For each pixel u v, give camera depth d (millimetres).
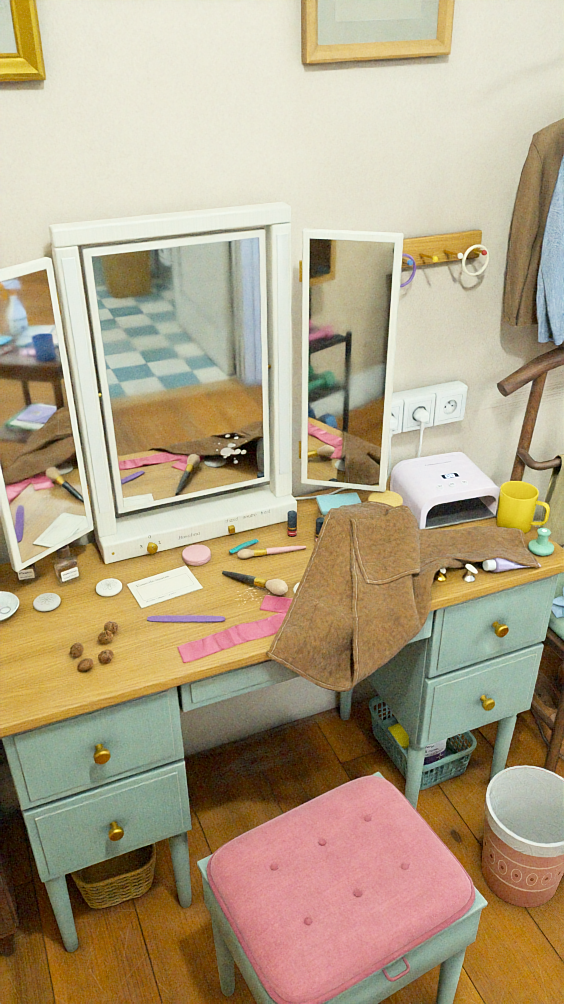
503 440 2156
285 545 1778
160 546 1751
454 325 1911
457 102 1643
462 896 1417
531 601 1765
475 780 2178
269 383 1726
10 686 1423
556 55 1677
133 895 1891
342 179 1628
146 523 1763
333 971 1304
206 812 2097
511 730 2038
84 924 1848
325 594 1601
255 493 1865
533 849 1737
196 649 1495
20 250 1458
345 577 1623
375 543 1674
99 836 1594
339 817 1531
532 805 1951
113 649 1501
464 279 1858
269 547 1772
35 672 1452
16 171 1393
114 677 1440
